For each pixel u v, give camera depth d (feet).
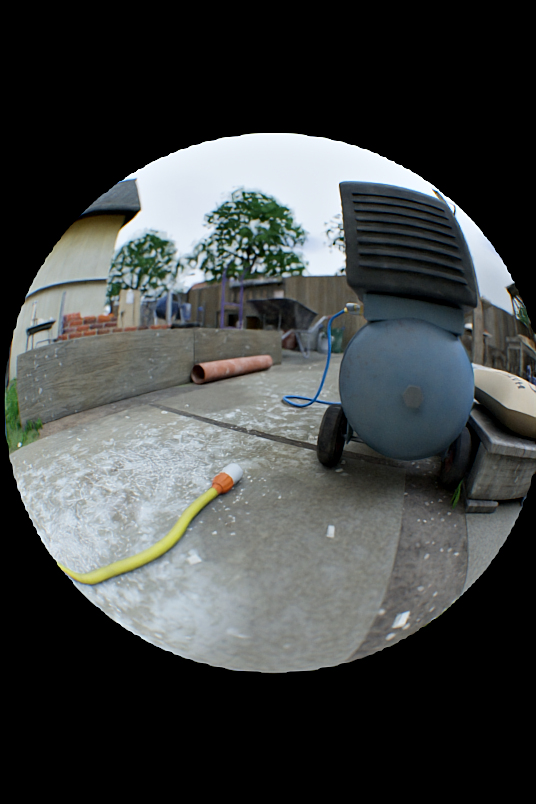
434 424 0.941
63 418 2.175
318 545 0.948
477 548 0.617
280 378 5.025
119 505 1.053
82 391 2.461
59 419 2.122
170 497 1.224
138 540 0.847
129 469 1.432
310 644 0.416
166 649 0.246
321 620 0.536
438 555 0.726
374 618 0.490
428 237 0.708
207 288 19.823
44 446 1.400
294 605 0.622
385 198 0.738
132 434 1.997
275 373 5.648
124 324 15.170
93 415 2.390
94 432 1.925
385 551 0.855
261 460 1.736
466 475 1.239
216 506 1.202
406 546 0.858
